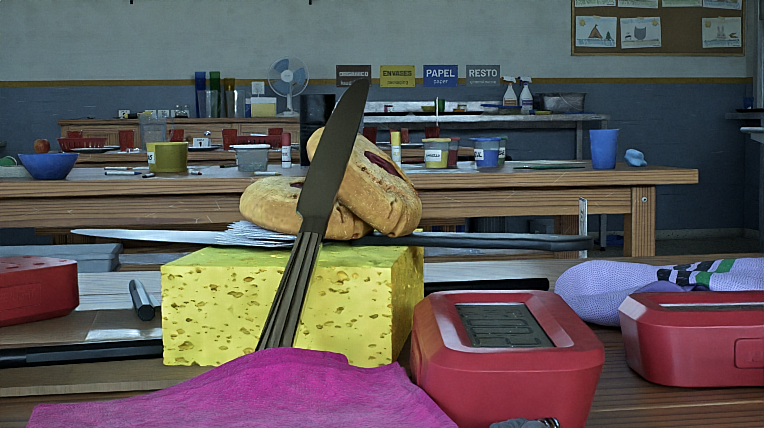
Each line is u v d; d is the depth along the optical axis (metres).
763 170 6.257
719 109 7.852
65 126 6.758
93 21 7.165
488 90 7.591
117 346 0.550
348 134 0.589
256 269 0.529
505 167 2.903
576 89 7.684
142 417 0.433
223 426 0.420
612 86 7.720
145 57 7.233
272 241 0.584
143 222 2.557
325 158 0.576
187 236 0.631
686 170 2.680
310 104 2.951
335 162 0.573
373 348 0.525
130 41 7.210
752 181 7.809
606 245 7.530
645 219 2.727
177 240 0.616
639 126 7.774
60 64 7.156
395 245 0.608
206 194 2.573
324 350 0.530
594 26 7.650
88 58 7.179
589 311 0.654
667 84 7.779
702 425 0.442
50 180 2.477
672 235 7.871
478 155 2.893
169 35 7.244
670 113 7.800
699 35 7.770
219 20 7.284
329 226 0.583
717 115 7.854
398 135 2.925
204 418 0.431
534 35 7.608
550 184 2.632
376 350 0.525
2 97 7.119
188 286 0.533
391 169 0.616
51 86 7.159
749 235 7.858
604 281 0.707
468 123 7.518
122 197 2.545
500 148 3.050
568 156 7.715
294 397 0.451
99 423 0.425
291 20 7.354
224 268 0.530
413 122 7.462
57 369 0.533
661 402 0.479
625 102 7.744
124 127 6.811
